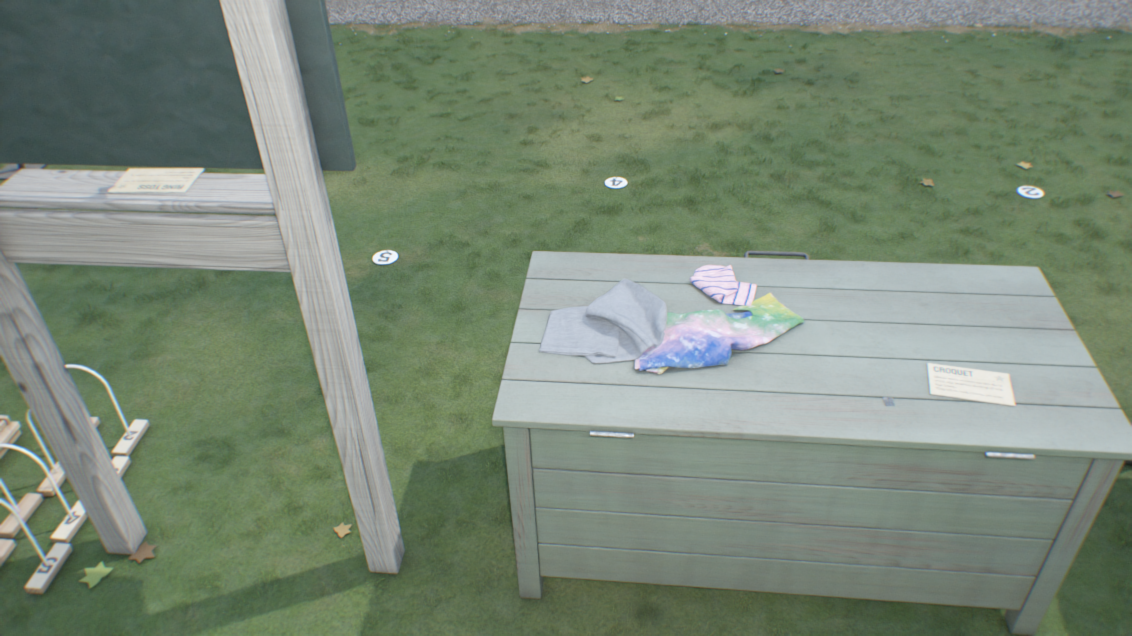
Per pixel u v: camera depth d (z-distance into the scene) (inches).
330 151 57.96
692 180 139.76
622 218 131.09
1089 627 74.59
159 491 90.49
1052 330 70.20
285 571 81.96
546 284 77.69
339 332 63.85
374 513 76.06
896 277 76.77
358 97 170.99
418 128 158.73
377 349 108.02
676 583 75.13
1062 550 67.23
